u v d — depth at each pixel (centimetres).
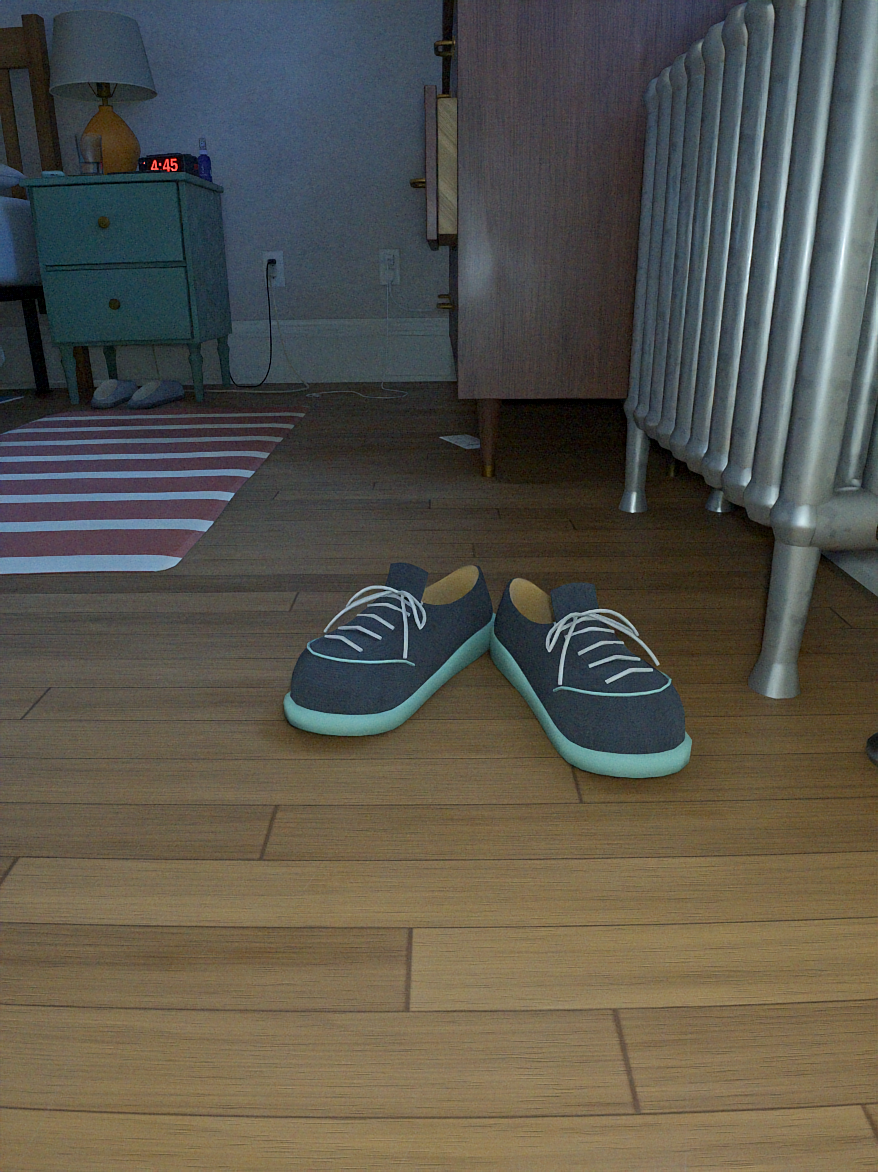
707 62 79.6
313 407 219.4
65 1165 32.4
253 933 45.0
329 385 261.5
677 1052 37.6
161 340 223.8
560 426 190.0
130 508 124.6
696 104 85.6
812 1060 36.9
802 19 60.8
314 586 95.0
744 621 84.6
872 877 48.4
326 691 61.7
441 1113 34.9
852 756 60.8
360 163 245.0
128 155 223.9
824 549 65.3
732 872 49.2
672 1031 38.7
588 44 113.1
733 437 75.7
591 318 127.9
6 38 224.0
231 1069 36.9
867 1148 32.8
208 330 231.7
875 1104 34.6
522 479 142.3
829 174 55.2
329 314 262.4
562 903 47.0
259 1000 40.7
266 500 130.7
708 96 80.4
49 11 227.9
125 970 42.4
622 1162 32.7
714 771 59.3
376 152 243.8
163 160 221.0
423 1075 36.7
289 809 55.6
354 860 50.7
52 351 264.7
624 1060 37.3
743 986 41.1
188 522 117.5
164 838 52.7
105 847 51.8
